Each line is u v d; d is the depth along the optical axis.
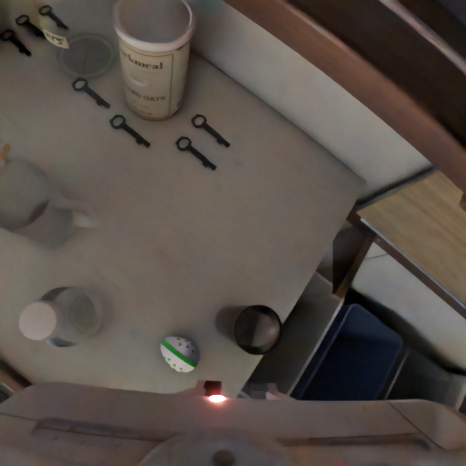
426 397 1.051
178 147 0.518
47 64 0.502
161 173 0.510
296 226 0.545
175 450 0.084
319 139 0.581
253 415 0.126
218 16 0.472
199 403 0.136
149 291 0.469
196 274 0.490
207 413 0.127
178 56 0.395
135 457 0.092
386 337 1.055
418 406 0.131
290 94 0.530
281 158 0.565
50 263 0.444
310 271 0.534
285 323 1.229
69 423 0.111
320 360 0.918
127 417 0.118
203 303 0.484
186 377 0.456
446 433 0.104
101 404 0.127
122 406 0.127
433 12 0.276
